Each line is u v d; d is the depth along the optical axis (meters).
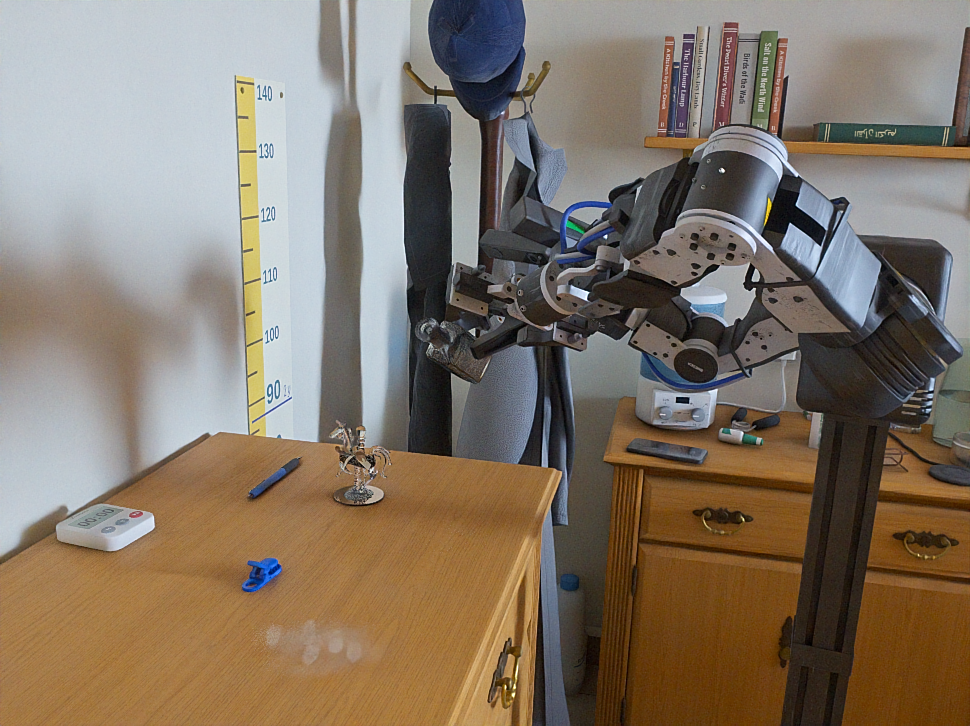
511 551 0.934
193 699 0.673
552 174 1.564
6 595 0.812
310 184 1.554
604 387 2.126
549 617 1.671
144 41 1.052
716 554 1.734
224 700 0.674
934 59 1.807
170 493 1.051
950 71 1.806
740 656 1.768
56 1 0.902
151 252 1.103
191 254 1.194
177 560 0.889
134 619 0.780
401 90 1.993
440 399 1.677
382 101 1.877
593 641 2.282
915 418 0.813
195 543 0.927
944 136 1.668
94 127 0.977
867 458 0.890
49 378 0.941
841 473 0.893
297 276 1.534
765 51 1.704
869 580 1.676
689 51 1.737
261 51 1.336
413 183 1.555
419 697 0.686
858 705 1.741
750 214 0.587
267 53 1.356
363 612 0.805
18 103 0.864
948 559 1.632
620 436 1.810
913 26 1.801
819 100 1.871
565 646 2.132
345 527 0.977
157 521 0.975
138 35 1.039
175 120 1.129
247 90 1.297
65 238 0.947
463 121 2.041
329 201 1.644
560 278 0.781
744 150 0.596
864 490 0.899
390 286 2.039
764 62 1.709
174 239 1.151
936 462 1.725
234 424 1.356
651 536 1.750
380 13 1.819
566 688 2.159
